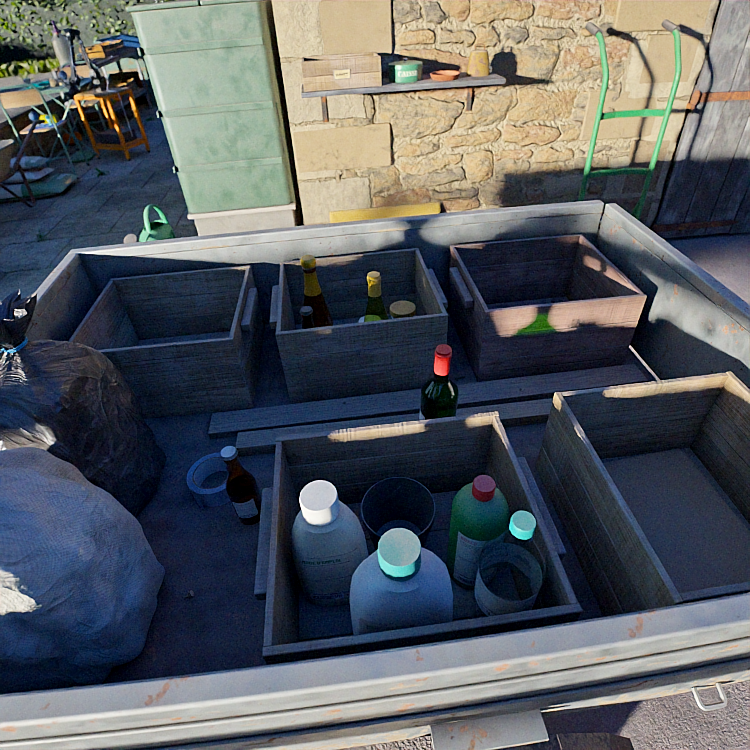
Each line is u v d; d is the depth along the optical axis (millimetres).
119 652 703
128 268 1343
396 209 2574
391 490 894
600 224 1443
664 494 933
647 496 932
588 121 2406
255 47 2110
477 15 2075
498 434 836
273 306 1220
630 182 2636
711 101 2390
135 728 537
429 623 636
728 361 983
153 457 1017
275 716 542
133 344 1423
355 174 2465
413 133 2365
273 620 604
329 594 782
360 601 614
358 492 953
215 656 770
